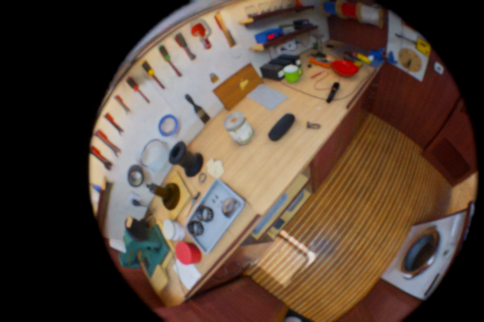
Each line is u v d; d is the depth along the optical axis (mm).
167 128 601
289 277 1147
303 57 944
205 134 780
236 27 506
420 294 300
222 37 498
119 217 467
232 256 627
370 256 1069
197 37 400
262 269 1219
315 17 761
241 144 692
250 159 650
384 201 1242
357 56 872
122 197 478
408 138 1417
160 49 284
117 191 435
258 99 796
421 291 315
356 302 881
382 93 1267
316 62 843
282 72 799
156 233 534
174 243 558
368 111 1396
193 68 518
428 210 1045
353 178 1401
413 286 431
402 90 1020
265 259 1257
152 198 701
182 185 659
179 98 566
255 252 919
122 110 314
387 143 1458
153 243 459
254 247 821
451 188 998
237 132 612
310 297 1018
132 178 514
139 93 338
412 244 793
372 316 499
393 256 995
